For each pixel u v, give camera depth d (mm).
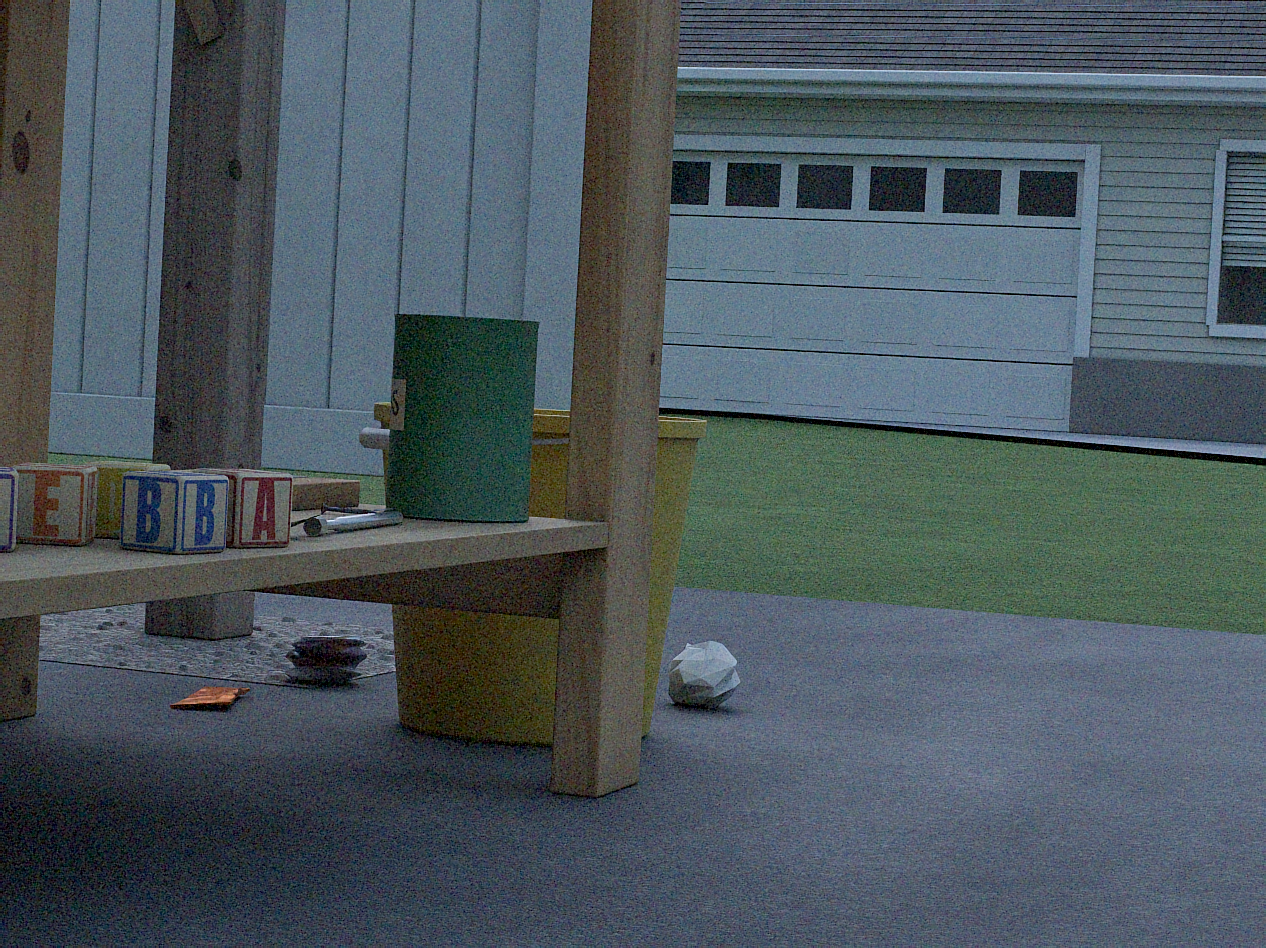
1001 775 2177
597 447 1944
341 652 2510
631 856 1726
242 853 1661
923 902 1623
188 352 2851
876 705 2606
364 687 2529
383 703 2420
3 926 1416
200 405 2847
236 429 2861
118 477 1505
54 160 2185
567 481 1953
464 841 1747
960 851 1809
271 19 2875
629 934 1486
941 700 2676
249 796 1875
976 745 2352
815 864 1732
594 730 1948
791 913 1569
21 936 1394
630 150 1932
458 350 1841
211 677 2531
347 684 2544
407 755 2111
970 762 2243
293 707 2358
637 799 1957
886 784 2095
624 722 1991
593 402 1945
